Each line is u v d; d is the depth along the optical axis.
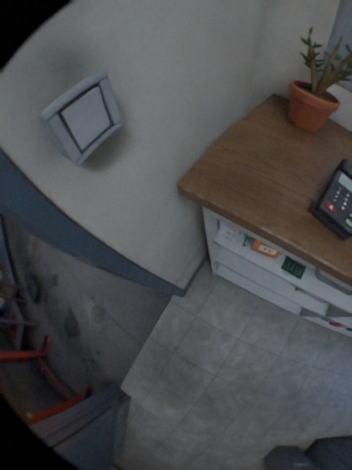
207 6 0.114
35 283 0.941
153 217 0.423
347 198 0.271
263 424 0.774
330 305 0.768
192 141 0.403
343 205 0.266
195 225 0.750
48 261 1.118
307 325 1.132
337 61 0.281
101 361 0.877
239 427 0.760
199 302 1.165
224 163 0.319
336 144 0.386
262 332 1.107
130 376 0.874
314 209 0.283
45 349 0.744
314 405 0.836
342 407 0.787
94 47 0.068
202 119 0.381
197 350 1.030
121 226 0.320
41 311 0.904
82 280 1.117
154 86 0.198
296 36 0.249
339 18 0.132
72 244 0.200
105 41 0.072
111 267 0.325
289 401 0.871
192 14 0.117
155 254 0.526
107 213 0.265
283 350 1.056
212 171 0.310
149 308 1.113
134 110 0.199
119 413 0.570
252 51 0.330
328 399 0.850
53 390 0.527
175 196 0.477
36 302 0.922
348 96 0.344
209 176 0.305
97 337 0.957
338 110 0.408
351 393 0.846
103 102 0.116
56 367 0.706
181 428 0.717
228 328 1.108
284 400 0.877
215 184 0.299
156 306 1.125
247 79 0.428
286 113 0.420
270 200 0.294
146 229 0.417
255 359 1.025
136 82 0.164
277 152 0.343
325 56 0.286
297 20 0.194
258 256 0.589
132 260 0.413
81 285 1.099
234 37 0.234
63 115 0.078
